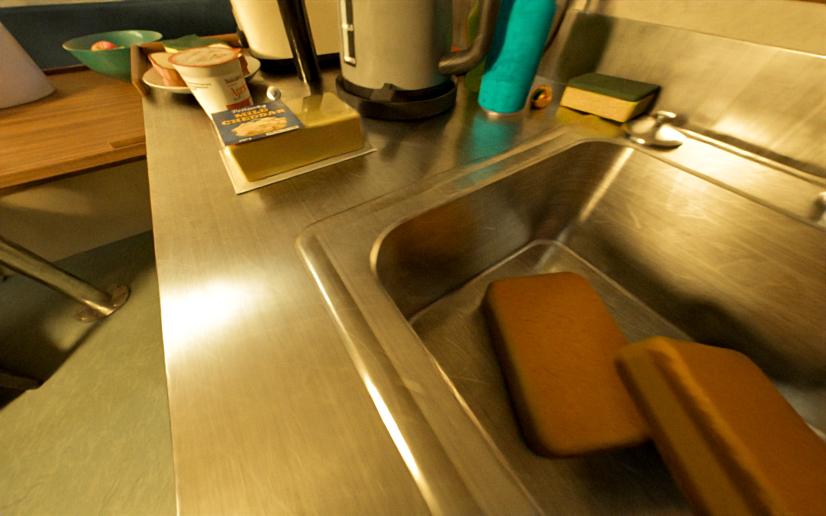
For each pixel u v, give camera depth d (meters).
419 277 0.296
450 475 0.115
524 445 0.263
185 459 0.119
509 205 0.312
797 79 0.262
